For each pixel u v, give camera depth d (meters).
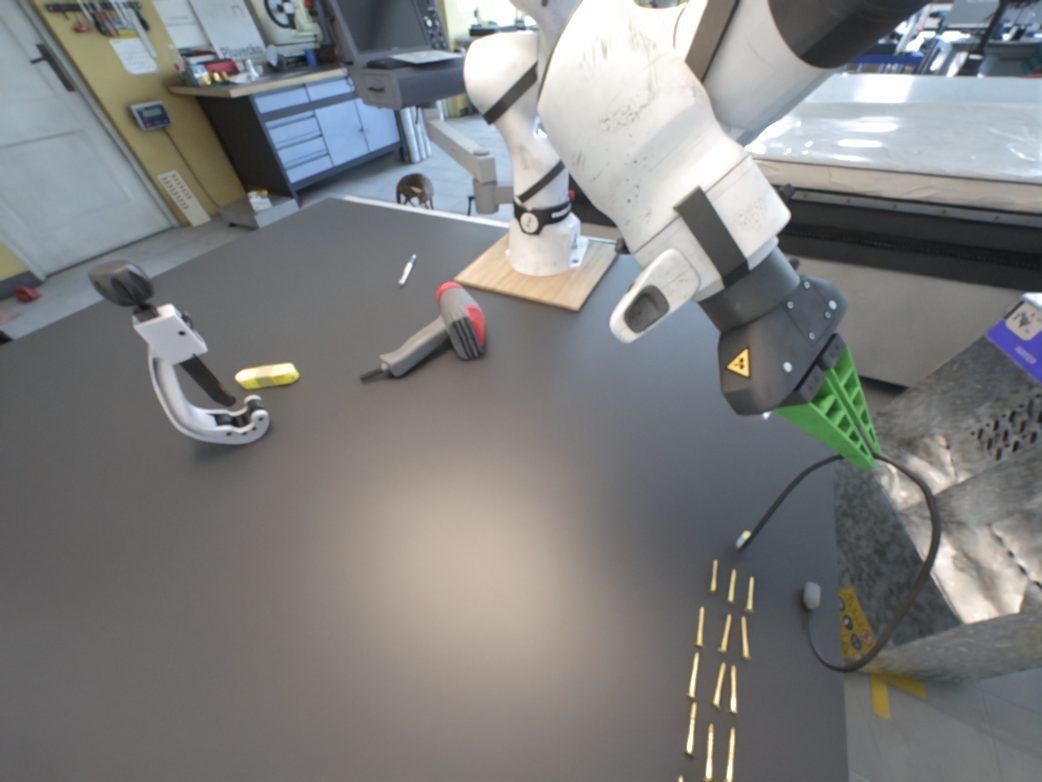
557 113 0.237
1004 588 0.754
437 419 0.589
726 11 0.204
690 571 0.425
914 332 1.392
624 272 0.876
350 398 0.626
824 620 0.388
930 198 1.111
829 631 0.381
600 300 0.800
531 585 0.420
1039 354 0.668
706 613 0.396
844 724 0.334
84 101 2.566
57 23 2.329
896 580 0.834
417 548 0.452
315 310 0.808
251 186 3.515
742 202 0.224
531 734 0.335
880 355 1.493
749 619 0.391
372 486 0.511
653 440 0.549
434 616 0.402
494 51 0.613
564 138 0.244
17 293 2.408
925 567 0.268
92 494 0.516
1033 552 0.773
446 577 0.428
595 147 0.233
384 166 4.154
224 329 0.770
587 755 0.325
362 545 0.456
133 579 0.437
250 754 0.332
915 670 0.942
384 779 0.319
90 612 0.415
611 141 0.227
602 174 0.241
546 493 0.496
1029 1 2.346
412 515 0.481
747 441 0.543
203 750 0.335
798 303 0.264
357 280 0.889
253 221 2.949
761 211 0.226
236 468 0.538
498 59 0.614
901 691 0.971
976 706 0.947
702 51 0.224
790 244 1.365
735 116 0.247
